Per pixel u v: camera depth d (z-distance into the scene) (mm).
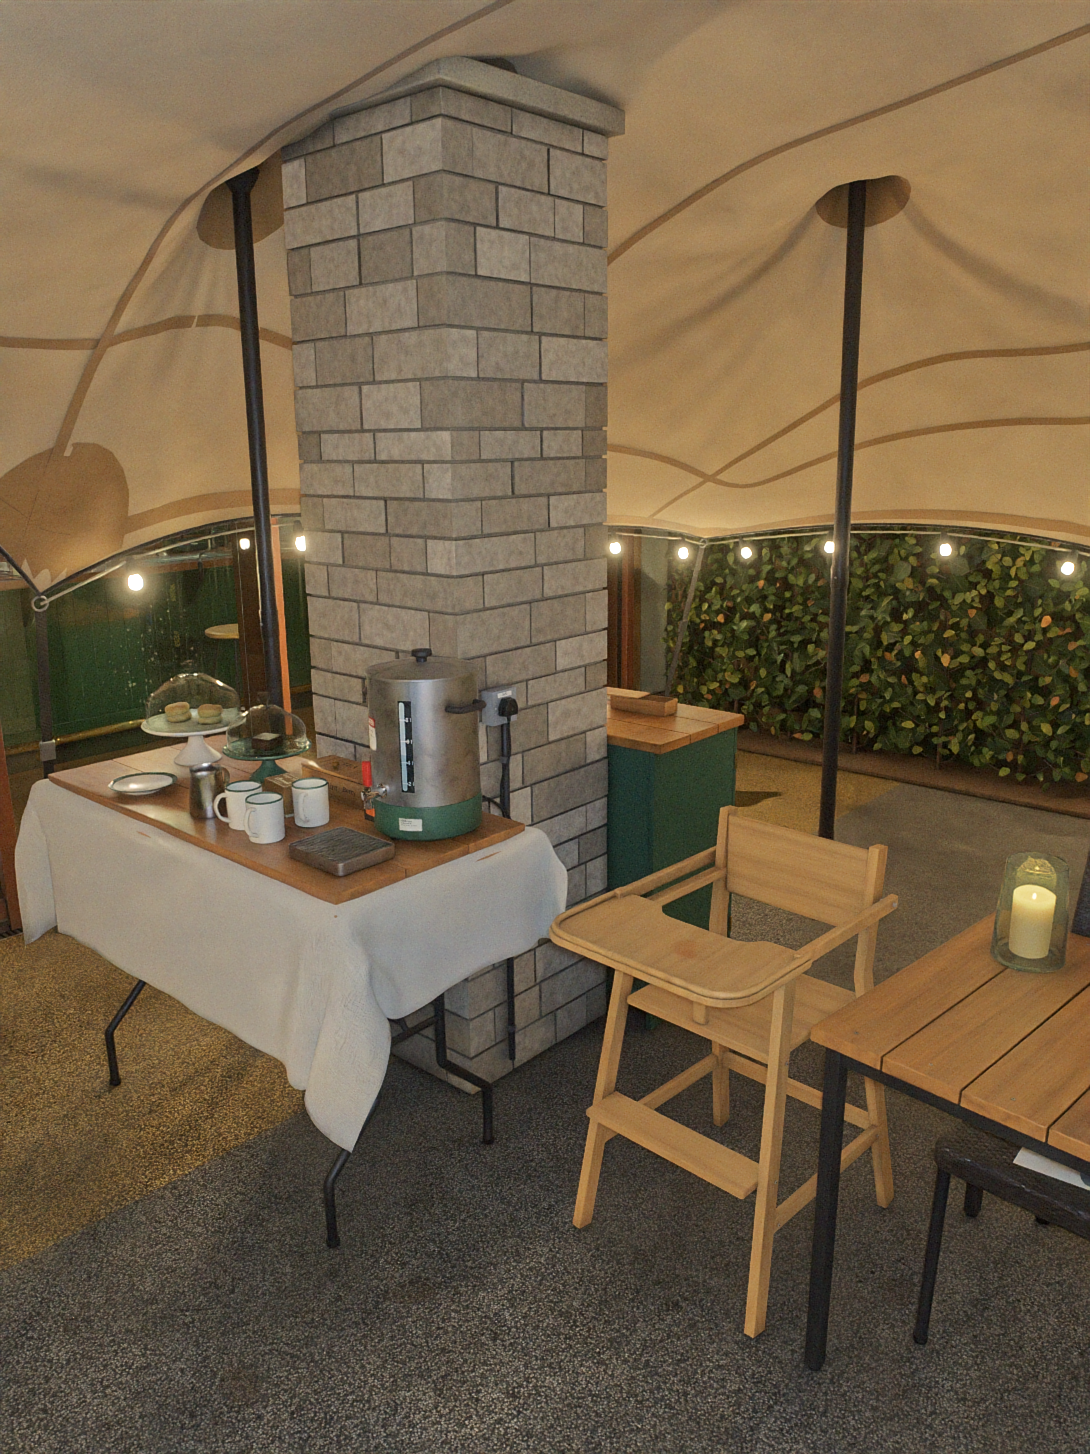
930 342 4146
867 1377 2069
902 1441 1928
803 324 4196
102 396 3131
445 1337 2184
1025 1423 1955
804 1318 2217
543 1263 2384
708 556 6493
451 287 2502
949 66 2645
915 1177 2642
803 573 5938
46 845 2979
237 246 2969
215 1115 2929
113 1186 2643
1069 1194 1882
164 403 3268
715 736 3348
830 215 3909
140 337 3062
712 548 6407
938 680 5646
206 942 2445
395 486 2726
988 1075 1756
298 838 2434
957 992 2022
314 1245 2445
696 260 3607
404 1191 2624
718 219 3390
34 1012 3469
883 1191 2520
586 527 2996
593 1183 2479
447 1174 2684
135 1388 2060
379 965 2187
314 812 2493
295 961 2229
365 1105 2141
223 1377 2088
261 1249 2432
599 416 2963
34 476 3204
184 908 2481
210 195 2966
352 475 2832
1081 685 5062
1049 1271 2324
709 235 3473
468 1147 2788
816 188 3427
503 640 2814
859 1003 1990
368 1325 2216
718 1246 2427
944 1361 2100
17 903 4061
